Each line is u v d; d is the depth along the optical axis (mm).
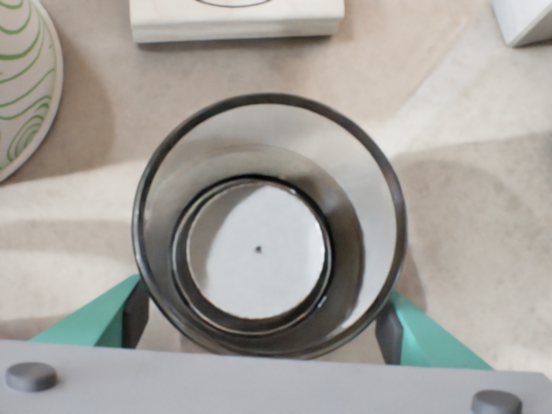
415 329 188
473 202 285
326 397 108
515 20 283
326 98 287
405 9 295
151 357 118
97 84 281
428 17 295
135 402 102
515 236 285
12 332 265
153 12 264
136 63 283
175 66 284
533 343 279
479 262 282
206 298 260
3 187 273
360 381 114
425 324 193
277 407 103
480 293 281
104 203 275
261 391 108
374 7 294
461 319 279
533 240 285
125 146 278
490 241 284
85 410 98
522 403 105
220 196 256
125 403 101
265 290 253
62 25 283
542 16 266
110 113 280
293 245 256
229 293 252
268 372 115
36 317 267
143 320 216
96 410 99
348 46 291
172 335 270
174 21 265
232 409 102
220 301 251
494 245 284
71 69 281
